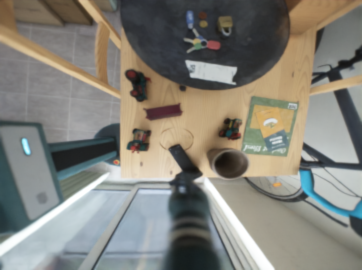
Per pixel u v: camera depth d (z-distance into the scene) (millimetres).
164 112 258
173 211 137
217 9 268
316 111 638
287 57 332
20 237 413
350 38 526
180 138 325
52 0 718
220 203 786
